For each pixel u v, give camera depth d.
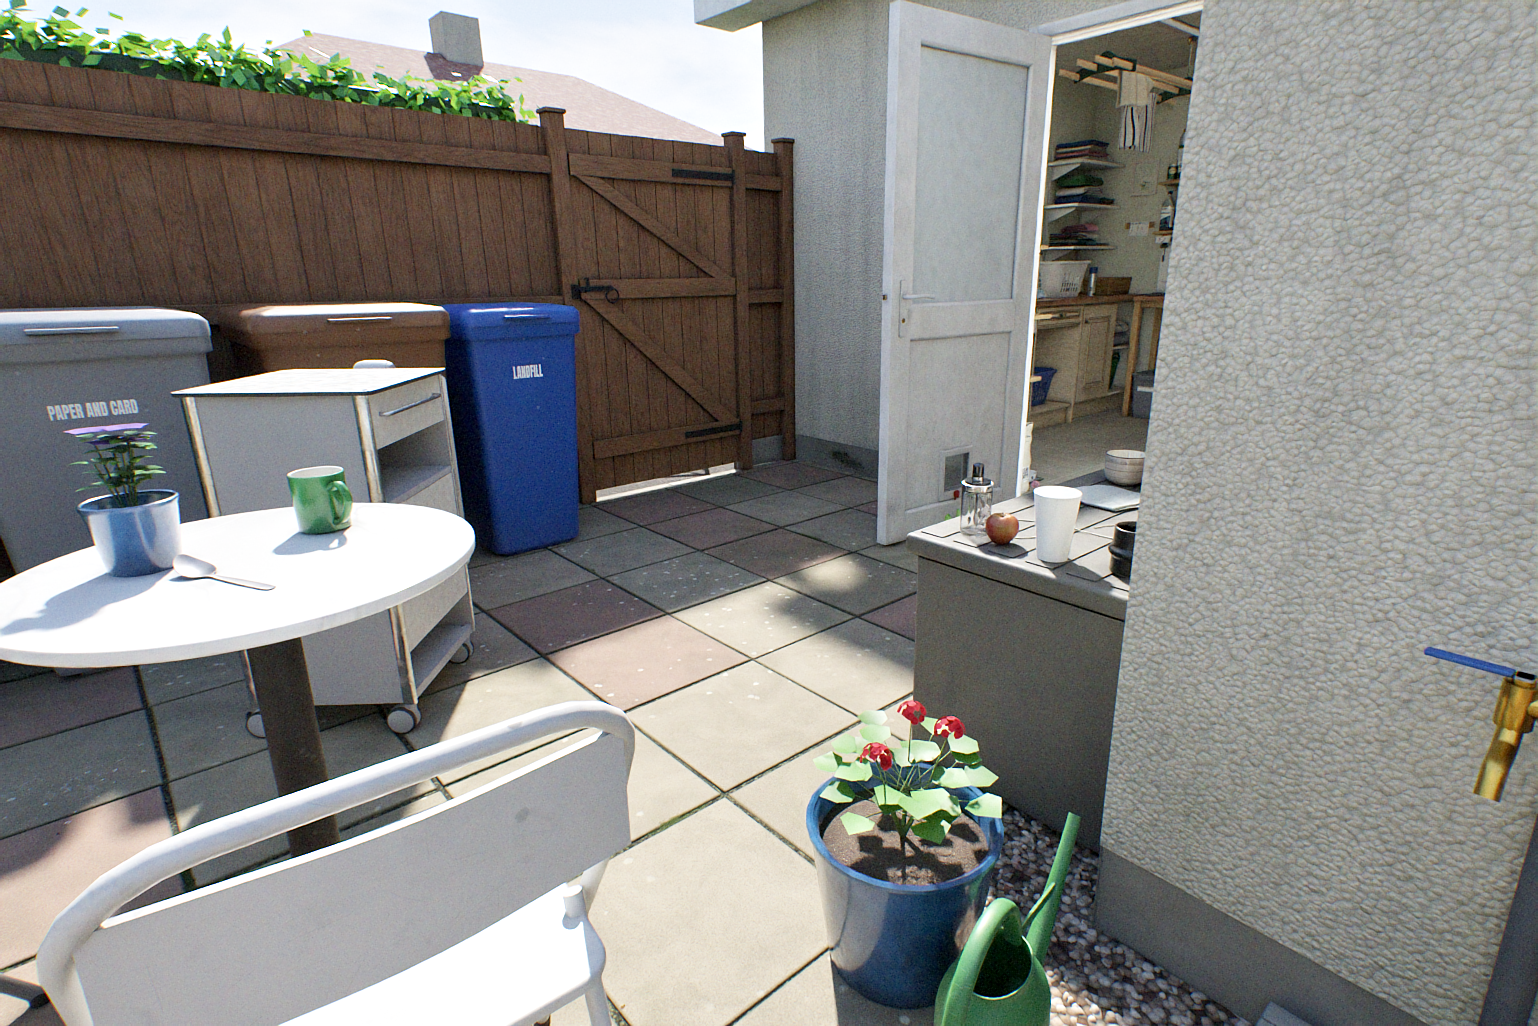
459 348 3.026
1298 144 0.978
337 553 1.208
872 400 4.386
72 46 4.929
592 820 0.695
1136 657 1.268
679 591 2.926
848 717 2.088
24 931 1.459
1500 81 0.841
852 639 2.529
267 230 2.991
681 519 3.780
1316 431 1.022
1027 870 1.562
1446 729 0.985
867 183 4.114
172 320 2.232
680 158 4.029
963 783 1.269
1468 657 0.909
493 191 3.489
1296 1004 1.196
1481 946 1.006
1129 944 1.391
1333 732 1.078
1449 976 1.039
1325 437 1.016
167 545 1.143
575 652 2.466
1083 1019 1.258
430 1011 0.760
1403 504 0.971
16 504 2.144
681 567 3.163
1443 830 1.009
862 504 3.995
